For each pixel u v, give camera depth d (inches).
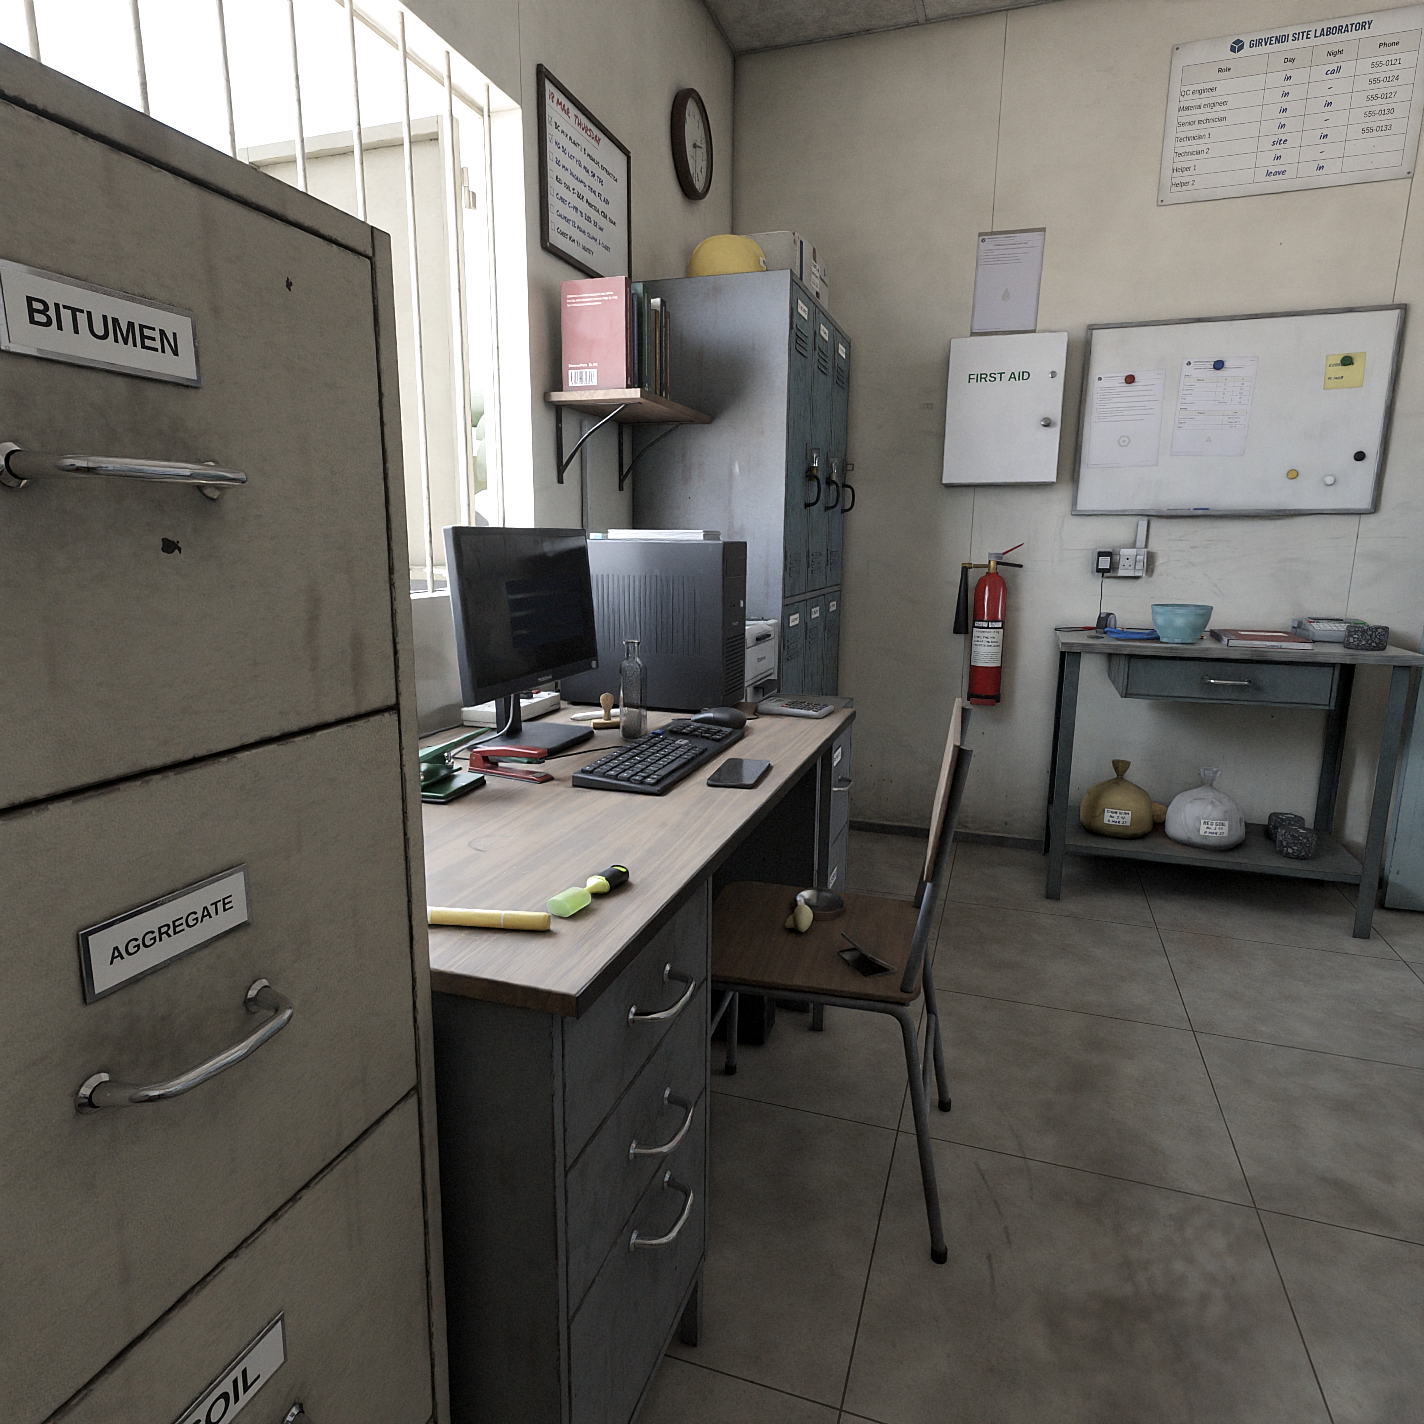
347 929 26.34
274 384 22.47
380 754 27.17
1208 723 121.98
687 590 73.79
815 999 56.40
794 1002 86.61
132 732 19.49
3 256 16.52
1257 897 115.63
